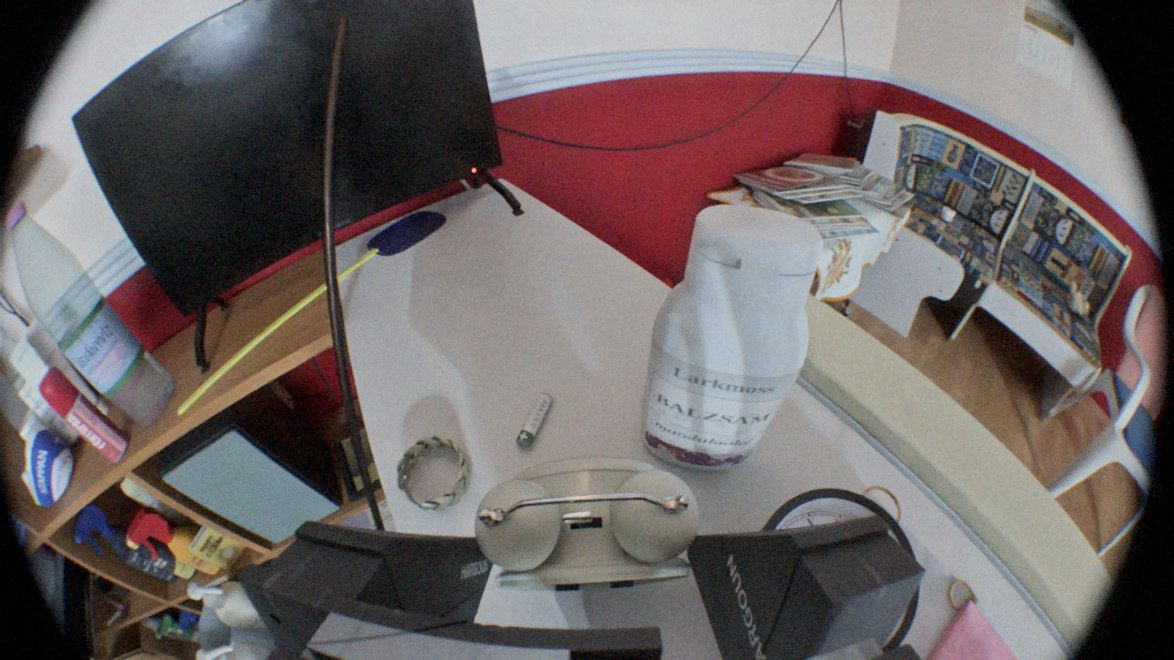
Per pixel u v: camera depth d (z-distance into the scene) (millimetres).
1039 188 739
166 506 444
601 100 647
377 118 375
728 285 127
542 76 546
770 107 921
